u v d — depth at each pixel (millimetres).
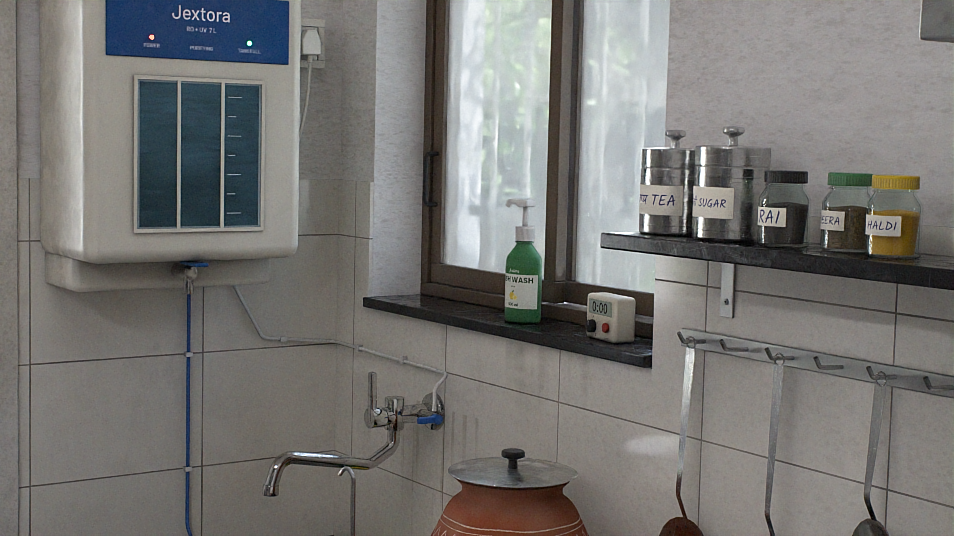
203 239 2259
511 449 1961
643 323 2134
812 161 1726
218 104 2251
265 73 2294
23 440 2358
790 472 1761
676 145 1790
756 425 1805
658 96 2158
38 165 2339
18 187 2317
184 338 2501
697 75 1881
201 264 2248
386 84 2555
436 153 2575
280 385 2615
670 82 1923
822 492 1720
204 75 2236
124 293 2433
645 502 1981
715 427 1864
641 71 2187
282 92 2314
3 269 2308
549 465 1988
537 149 2355
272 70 2301
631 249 1762
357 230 2596
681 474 1860
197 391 2524
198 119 2234
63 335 2380
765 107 1785
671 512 1938
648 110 2183
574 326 2232
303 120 2561
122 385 2445
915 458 1608
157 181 2205
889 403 1635
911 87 1605
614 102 2241
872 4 1646
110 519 2454
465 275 2521
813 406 1727
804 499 1744
